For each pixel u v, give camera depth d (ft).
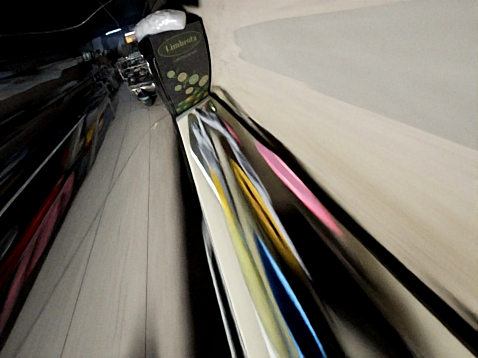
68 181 4.057
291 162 2.088
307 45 1.246
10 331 3.894
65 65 4.918
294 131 1.767
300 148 1.854
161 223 3.305
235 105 2.344
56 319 3.579
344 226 1.940
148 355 2.973
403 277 1.908
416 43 1.087
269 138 2.134
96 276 3.498
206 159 1.922
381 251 1.913
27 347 3.648
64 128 4.649
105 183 4.181
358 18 1.112
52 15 5.694
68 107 5.656
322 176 1.878
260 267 1.673
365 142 1.437
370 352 1.586
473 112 1.139
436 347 1.637
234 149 1.640
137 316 3.106
